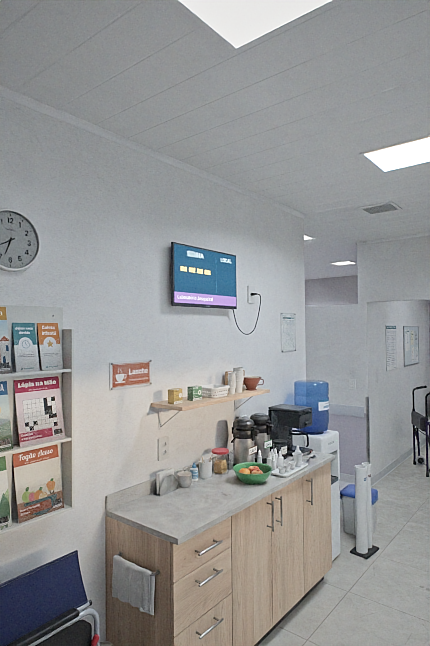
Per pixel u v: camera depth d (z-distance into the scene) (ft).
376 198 11.269
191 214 9.051
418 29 4.926
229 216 10.060
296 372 12.334
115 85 5.992
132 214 7.829
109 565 7.156
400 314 19.908
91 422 7.074
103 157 7.367
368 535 11.731
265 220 11.246
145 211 8.071
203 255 9.008
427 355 23.435
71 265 6.851
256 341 10.809
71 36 4.991
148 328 8.067
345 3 4.523
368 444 16.533
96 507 7.113
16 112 6.219
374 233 15.377
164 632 6.358
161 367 8.300
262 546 8.045
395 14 4.688
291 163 8.852
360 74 5.785
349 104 6.553
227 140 7.756
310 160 8.704
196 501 7.558
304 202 11.566
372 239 16.399
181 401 8.032
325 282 27.537
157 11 4.613
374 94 6.283
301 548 9.174
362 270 16.762
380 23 4.824
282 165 8.955
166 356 8.408
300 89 6.133
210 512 7.095
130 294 7.755
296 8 4.551
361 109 6.705
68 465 6.504
